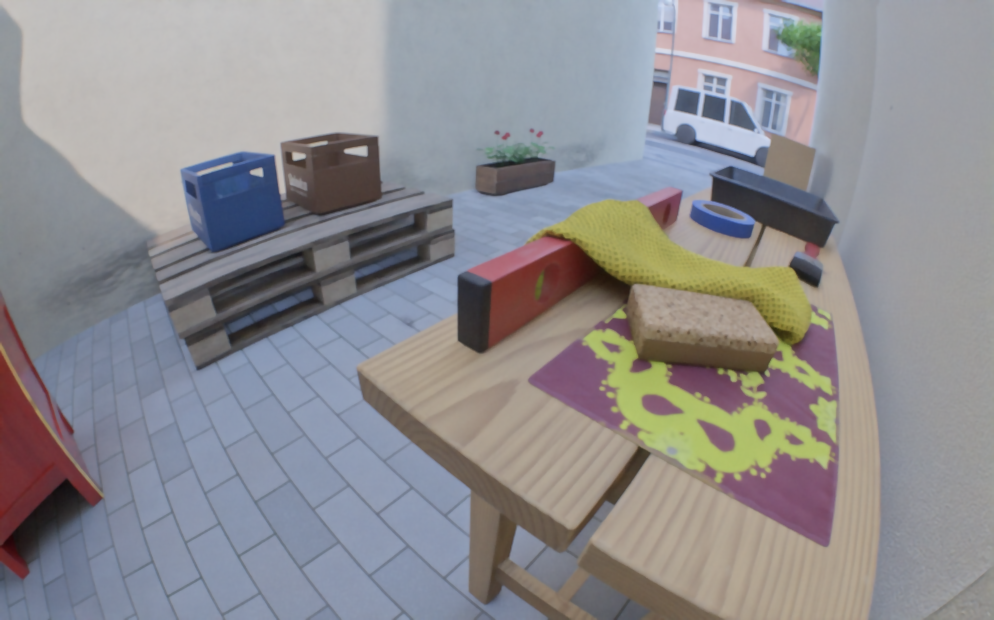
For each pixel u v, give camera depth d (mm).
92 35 680
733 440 199
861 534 129
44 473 455
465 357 260
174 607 473
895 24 284
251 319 1339
